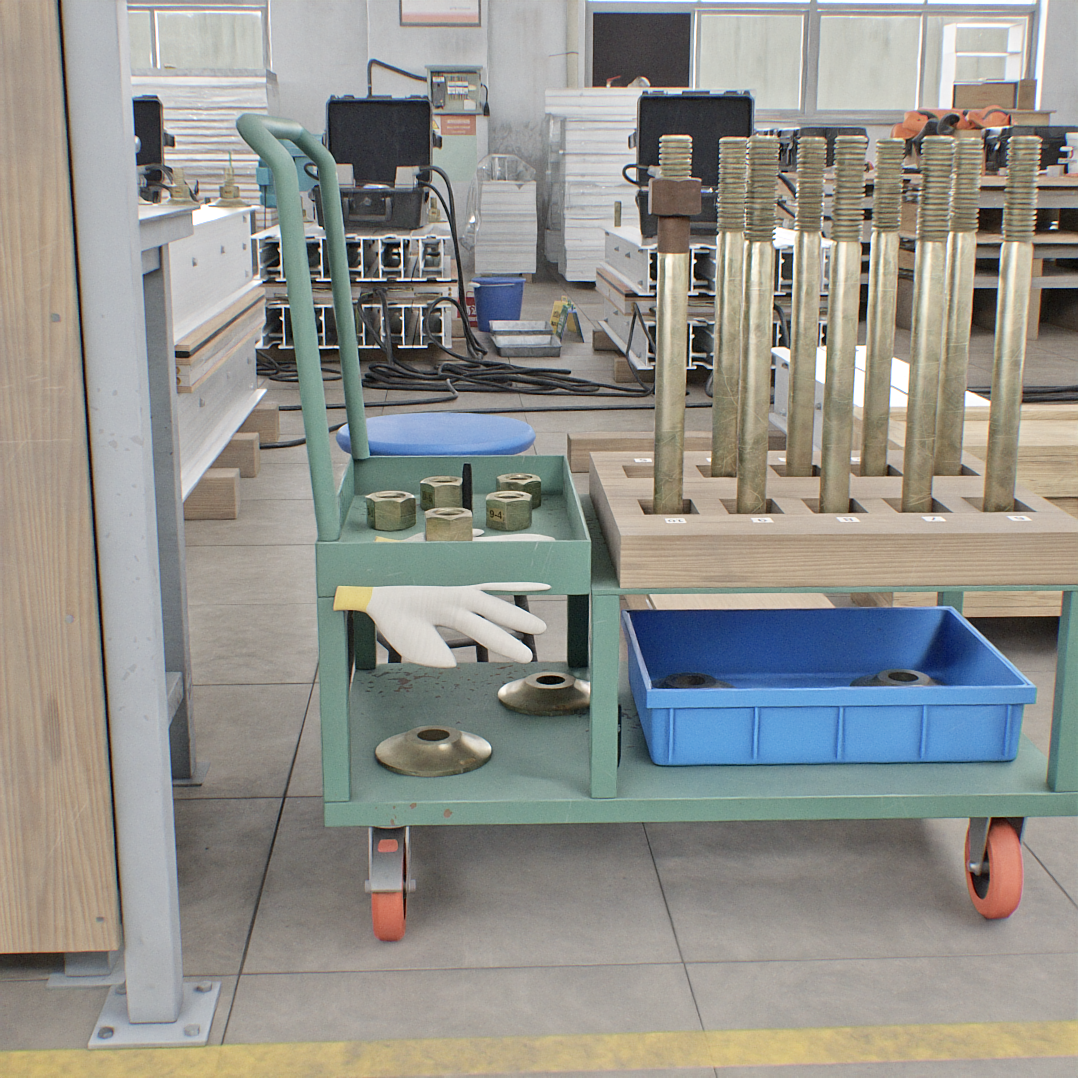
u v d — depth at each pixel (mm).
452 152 12099
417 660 1706
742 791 1811
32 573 1520
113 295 1476
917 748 1885
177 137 11054
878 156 1971
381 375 6434
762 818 1802
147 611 1551
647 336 5940
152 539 1555
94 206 1456
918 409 1828
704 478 2019
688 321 6000
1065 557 1746
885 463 2062
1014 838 1859
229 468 4029
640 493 1930
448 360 6962
